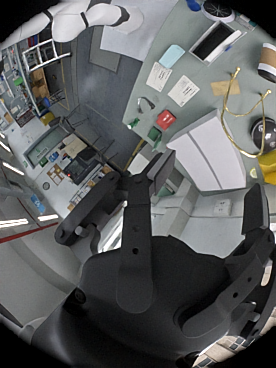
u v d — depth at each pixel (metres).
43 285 0.800
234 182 0.318
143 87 0.338
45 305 0.466
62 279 1.097
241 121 0.220
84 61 0.830
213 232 0.435
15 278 0.437
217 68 0.143
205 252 0.390
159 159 0.075
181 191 0.802
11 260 0.619
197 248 0.447
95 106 1.644
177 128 0.421
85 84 1.255
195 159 0.375
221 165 0.313
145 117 0.470
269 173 0.234
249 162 0.293
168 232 0.599
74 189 3.333
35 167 2.888
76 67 0.957
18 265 0.685
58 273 1.117
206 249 0.398
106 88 1.191
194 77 0.211
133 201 0.055
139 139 1.783
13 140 2.516
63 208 3.050
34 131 3.032
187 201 0.669
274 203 0.198
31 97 1.147
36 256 1.038
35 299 0.430
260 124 0.161
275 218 0.171
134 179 0.062
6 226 0.692
